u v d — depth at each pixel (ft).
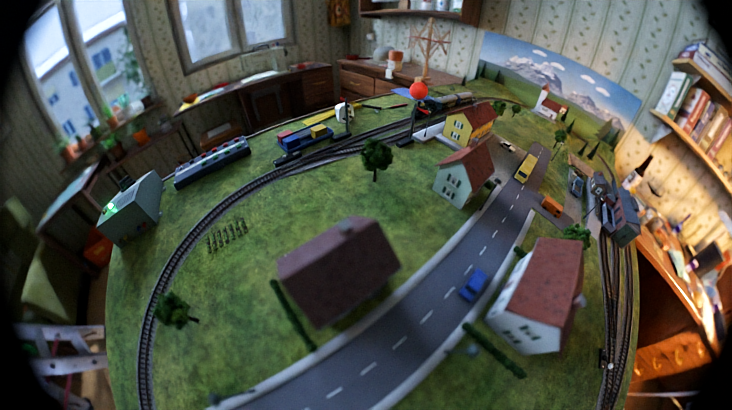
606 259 0.723
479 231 0.936
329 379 0.483
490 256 0.831
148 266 0.649
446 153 1.434
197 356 0.440
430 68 4.217
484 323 0.616
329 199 1.072
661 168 1.069
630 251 0.711
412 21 3.789
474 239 0.902
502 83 3.107
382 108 1.925
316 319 0.466
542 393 0.353
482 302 0.676
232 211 0.979
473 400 0.406
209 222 0.904
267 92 4.871
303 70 4.319
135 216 0.699
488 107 1.502
